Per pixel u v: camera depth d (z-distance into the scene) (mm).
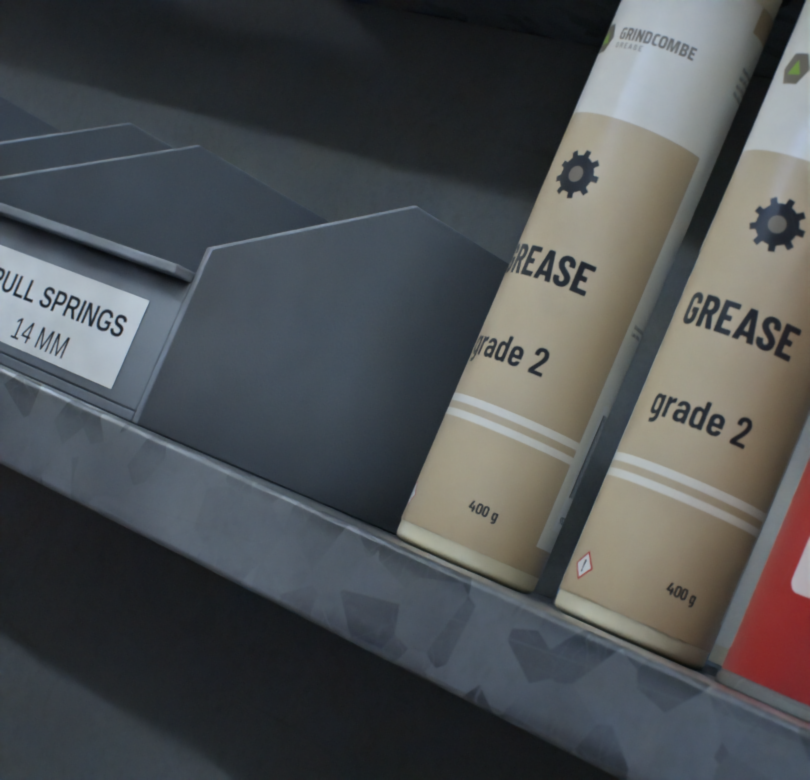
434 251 797
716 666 722
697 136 689
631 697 500
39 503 1369
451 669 538
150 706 1244
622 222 683
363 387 789
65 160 881
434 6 1233
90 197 843
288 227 925
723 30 688
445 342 815
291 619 1194
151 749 1232
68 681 1297
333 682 1158
